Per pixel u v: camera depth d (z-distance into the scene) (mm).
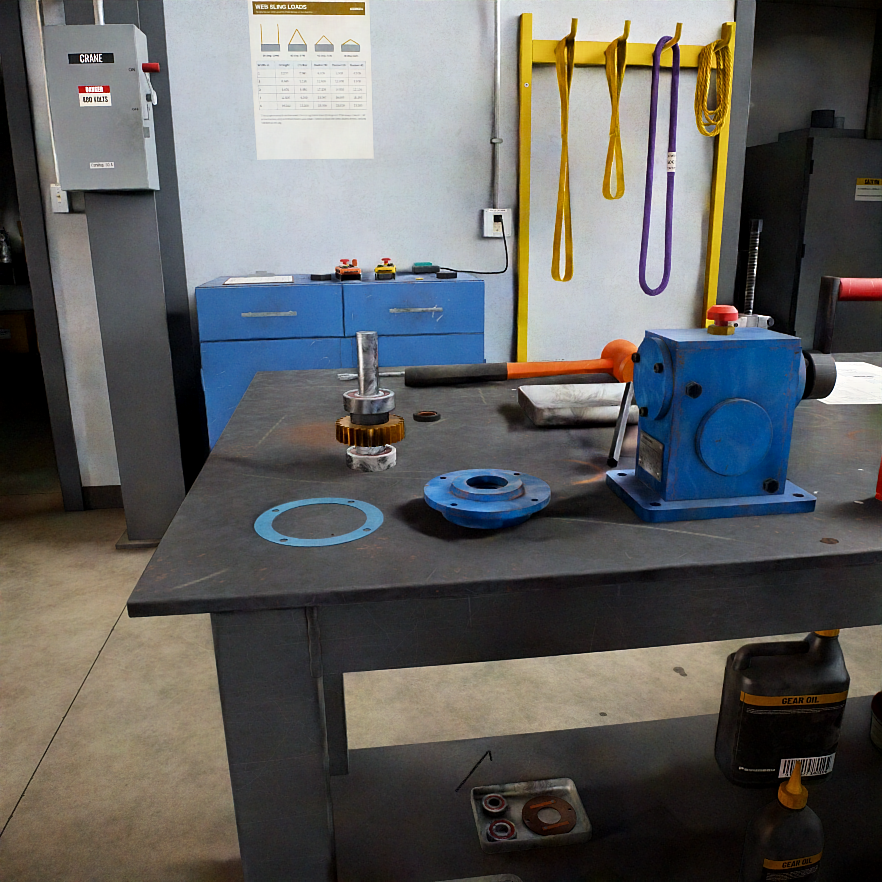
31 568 2496
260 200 2783
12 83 2552
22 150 2616
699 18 2791
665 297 3081
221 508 600
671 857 1080
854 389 994
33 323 5604
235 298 2334
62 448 2929
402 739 1651
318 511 591
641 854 1087
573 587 486
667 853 1087
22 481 3371
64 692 1819
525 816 1157
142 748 1621
